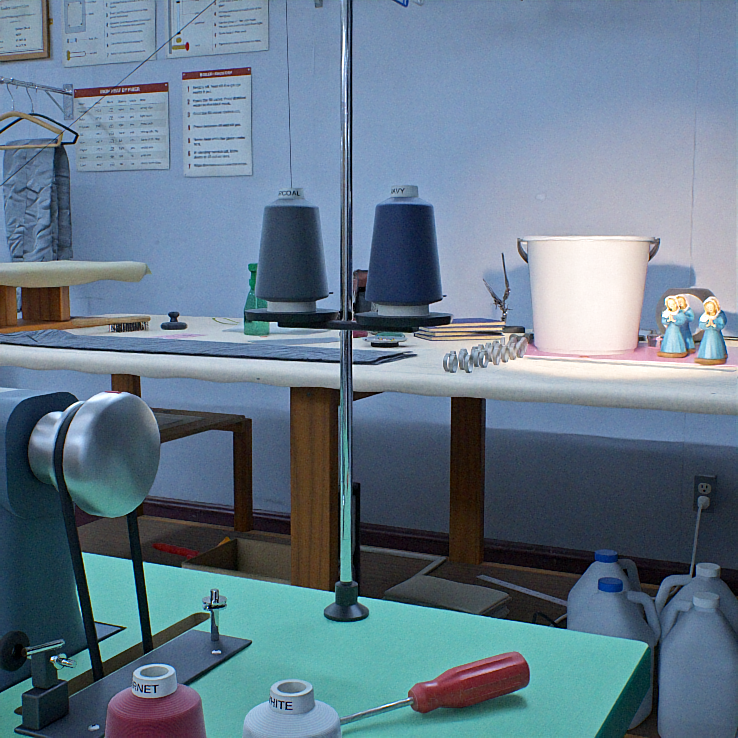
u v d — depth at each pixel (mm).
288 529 3733
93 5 3875
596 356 2206
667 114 3064
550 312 2257
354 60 3463
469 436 2911
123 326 2792
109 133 3902
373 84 3443
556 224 3234
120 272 3001
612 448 3230
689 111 3037
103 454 826
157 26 3772
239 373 2057
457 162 3348
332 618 1015
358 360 2077
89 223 3989
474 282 3365
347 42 965
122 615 1027
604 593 1979
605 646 952
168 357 2196
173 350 2253
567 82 3176
